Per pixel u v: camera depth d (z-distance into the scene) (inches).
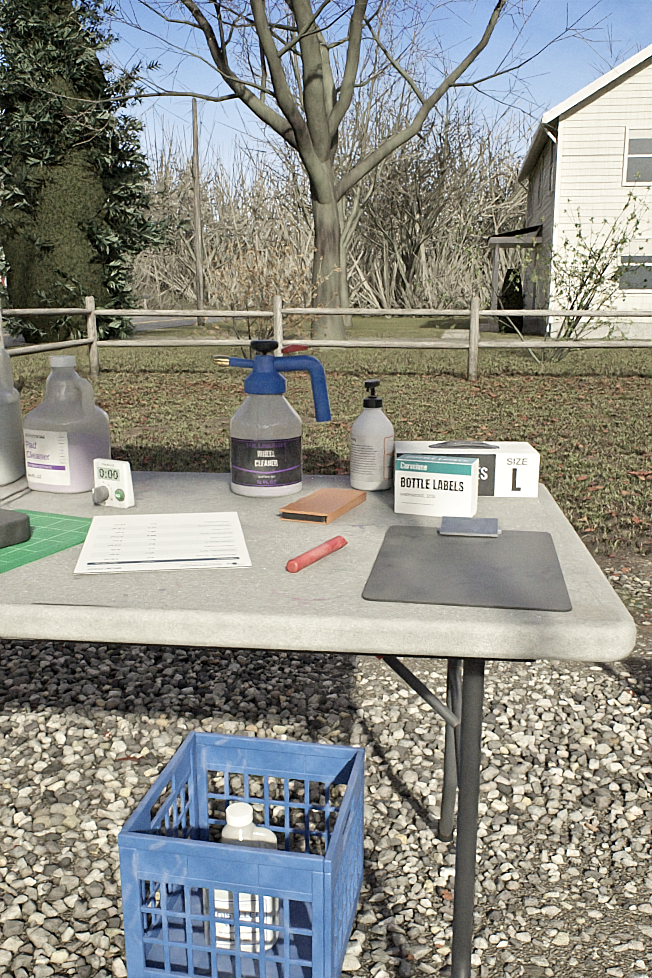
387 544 45.81
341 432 283.05
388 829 70.11
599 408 345.42
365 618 35.80
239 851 49.56
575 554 44.47
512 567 41.89
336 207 699.17
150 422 305.43
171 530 48.56
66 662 102.90
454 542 46.18
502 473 56.95
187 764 62.01
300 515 50.85
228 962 54.99
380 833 70.18
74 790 75.89
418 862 65.91
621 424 297.73
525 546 45.43
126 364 552.72
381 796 75.41
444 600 37.33
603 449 247.95
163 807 57.77
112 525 49.42
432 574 40.84
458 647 35.29
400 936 57.99
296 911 59.65
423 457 52.94
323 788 76.40
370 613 36.18
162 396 385.66
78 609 36.94
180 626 36.36
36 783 77.27
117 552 44.38
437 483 51.78
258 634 36.08
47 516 51.70
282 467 56.63
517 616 35.82
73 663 102.38
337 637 35.74
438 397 383.99
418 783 76.63
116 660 103.55
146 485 60.87
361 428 58.27
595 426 291.48
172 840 50.40
